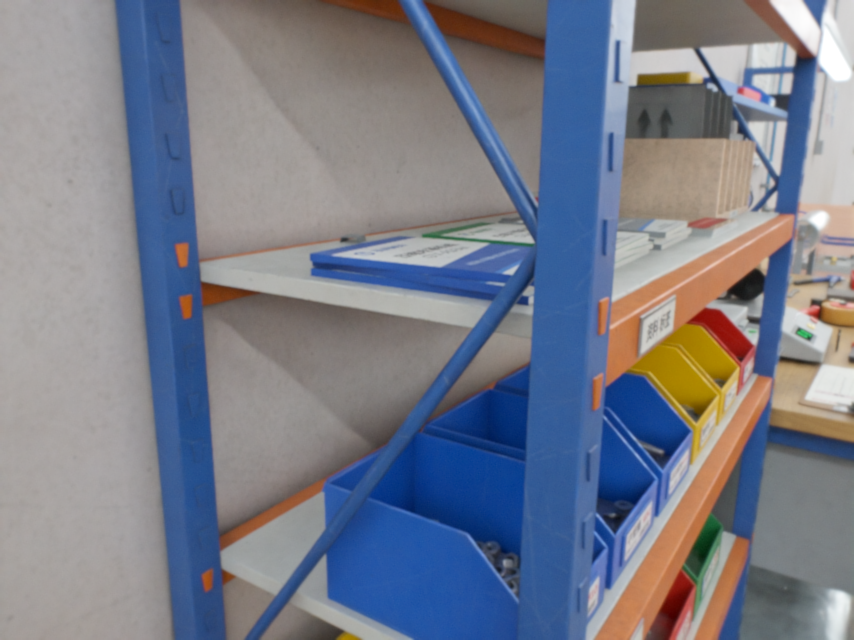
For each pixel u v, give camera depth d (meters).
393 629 0.630
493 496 0.719
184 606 0.728
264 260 0.688
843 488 1.432
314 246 0.788
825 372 1.626
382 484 0.721
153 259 0.637
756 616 1.738
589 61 0.380
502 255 0.601
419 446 0.762
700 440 0.980
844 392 1.492
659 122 1.206
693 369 1.085
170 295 0.641
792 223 1.262
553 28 0.388
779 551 1.529
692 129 1.076
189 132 0.633
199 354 0.678
